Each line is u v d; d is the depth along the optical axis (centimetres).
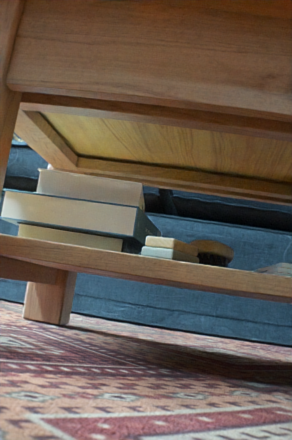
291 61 53.4
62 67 55.7
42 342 66.6
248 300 130.9
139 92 54.4
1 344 58.1
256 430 35.5
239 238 133.6
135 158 91.6
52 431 28.1
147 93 54.3
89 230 64.3
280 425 38.0
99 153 91.9
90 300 134.4
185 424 34.7
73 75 55.4
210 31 54.7
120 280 134.6
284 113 52.7
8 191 66.7
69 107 61.3
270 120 58.6
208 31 54.7
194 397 45.2
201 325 130.2
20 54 56.4
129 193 66.9
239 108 53.3
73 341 73.8
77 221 64.9
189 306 131.8
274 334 128.4
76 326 99.3
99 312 132.9
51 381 42.3
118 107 60.5
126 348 76.0
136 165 92.4
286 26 54.0
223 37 54.5
